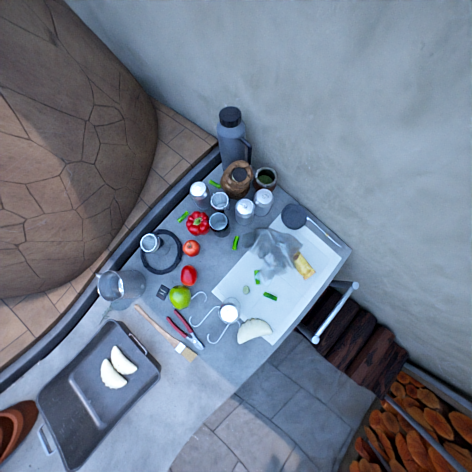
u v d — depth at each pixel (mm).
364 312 1025
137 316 622
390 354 1044
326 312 1164
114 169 529
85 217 493
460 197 260
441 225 316
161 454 524
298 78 308
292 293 647
